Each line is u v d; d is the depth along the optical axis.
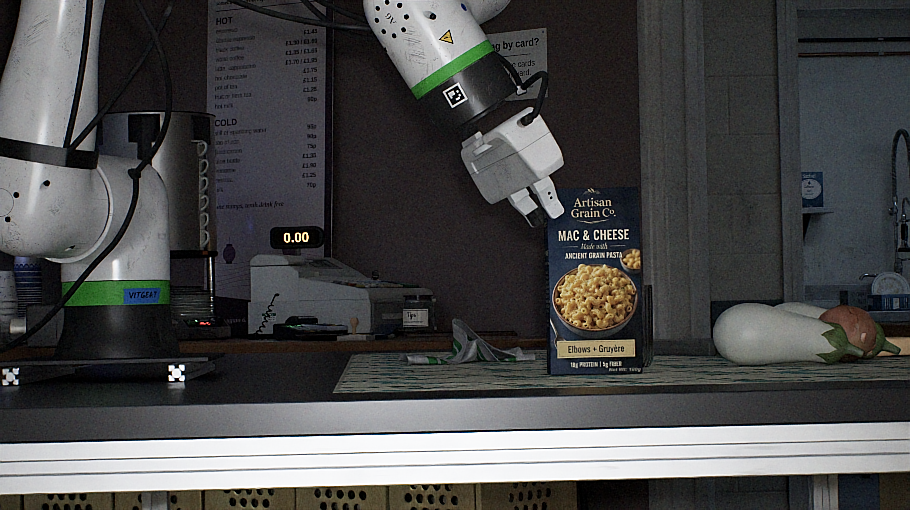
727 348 2.326
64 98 2.251
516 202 2.238
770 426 1.772
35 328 2.402
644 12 5.645
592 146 5.783
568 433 1.764
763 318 2.320
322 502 5.142
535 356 2.983
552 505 5.035
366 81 6.248
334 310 5.723
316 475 1.755
